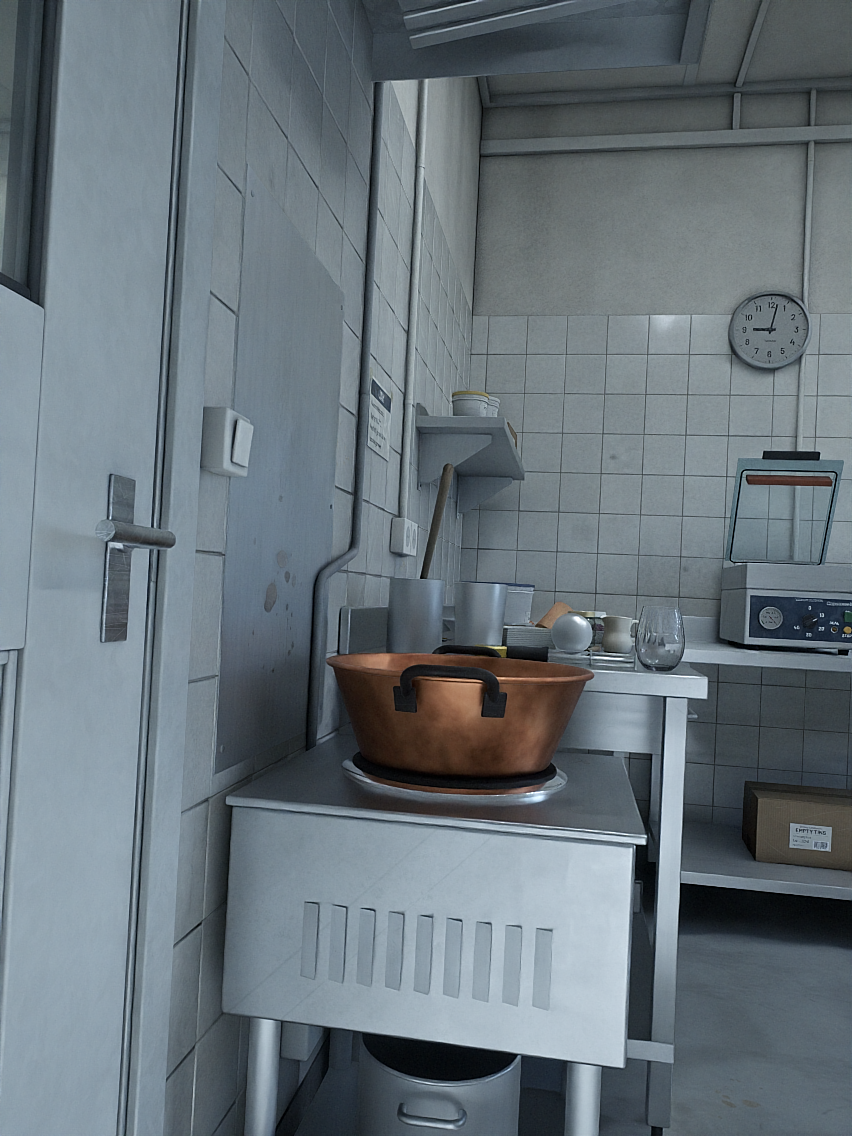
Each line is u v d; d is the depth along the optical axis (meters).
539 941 0.998
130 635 0.869
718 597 3.206
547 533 3.323
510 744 1.135
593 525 3.294
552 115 3.372
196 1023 1.071
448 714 1.108
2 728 0.691
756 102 3.240
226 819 1.137
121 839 0.869
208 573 1.045
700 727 3.204
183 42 0.918
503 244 3.390
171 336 0.917
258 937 1.059
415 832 1.029
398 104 1.944
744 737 3.176
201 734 1.047
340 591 1.645
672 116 3.292
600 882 0.990
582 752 3.275
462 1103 1.150
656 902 1.557
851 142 3.177
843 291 3.166
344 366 1.601
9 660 0.693
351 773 1.200
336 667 1.187
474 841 1.016
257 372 1.168
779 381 3.192
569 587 3.302
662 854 1.554
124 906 0.882
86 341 0.768
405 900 1.028
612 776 1.305
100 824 0.829
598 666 1.652
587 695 1.750
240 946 1.062
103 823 0.834
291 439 1.319
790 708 3.151
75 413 0.756
